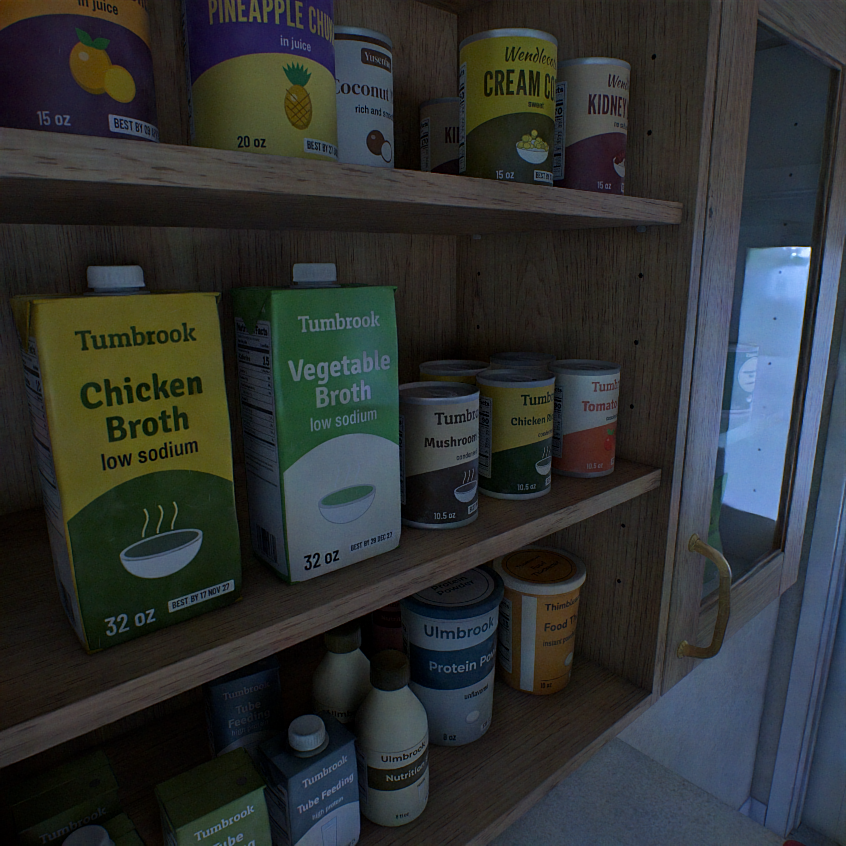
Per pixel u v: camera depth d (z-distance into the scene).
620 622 0.682
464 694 0.578
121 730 0.608
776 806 2.012
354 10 0.637
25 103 0.271
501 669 0.686
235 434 0.634
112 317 0.302
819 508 1.782
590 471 0.589
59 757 0.573
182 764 0.571
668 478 0.612
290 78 0.335
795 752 1.939
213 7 0.322
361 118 0.454
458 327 0.802
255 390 0.384
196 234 0.574
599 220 0.518
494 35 0.447
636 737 1.420
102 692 0.295
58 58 0.268
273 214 0.436
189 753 0.585
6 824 0.505
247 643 0.342
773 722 1.995
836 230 0.788
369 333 0.397
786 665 1.937
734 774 1.944
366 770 0.497
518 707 0.646
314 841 0.456
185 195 0.312
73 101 0.274
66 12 0.266
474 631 0.563
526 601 0.636
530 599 0.634
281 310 0.356
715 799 1.094
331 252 0.669
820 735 1.982
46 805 0.393
